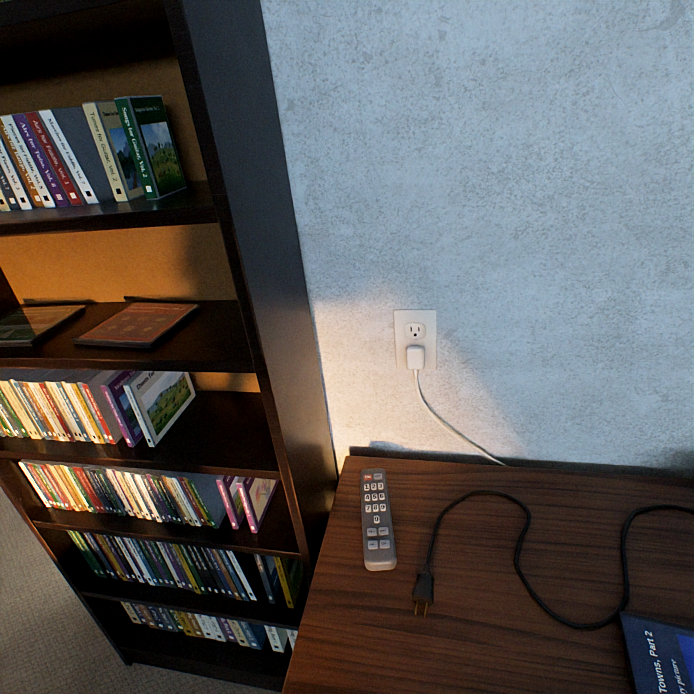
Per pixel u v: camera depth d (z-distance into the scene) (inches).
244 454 26.69
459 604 22.92
